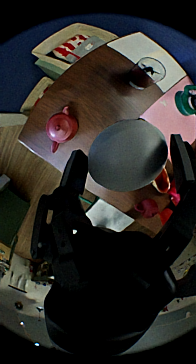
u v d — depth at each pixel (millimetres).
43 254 69
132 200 473
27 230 1930
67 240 52
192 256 2028
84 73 208
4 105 363
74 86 231
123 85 237
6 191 1207
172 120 296
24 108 556
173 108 270
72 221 65
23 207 1301
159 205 510
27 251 2590
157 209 435
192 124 296
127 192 448
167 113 283
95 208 665
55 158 351
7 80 213
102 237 51
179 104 245
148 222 577
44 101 244
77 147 339
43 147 326
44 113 266
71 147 337
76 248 51
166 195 479
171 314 835
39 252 66
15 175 1260
